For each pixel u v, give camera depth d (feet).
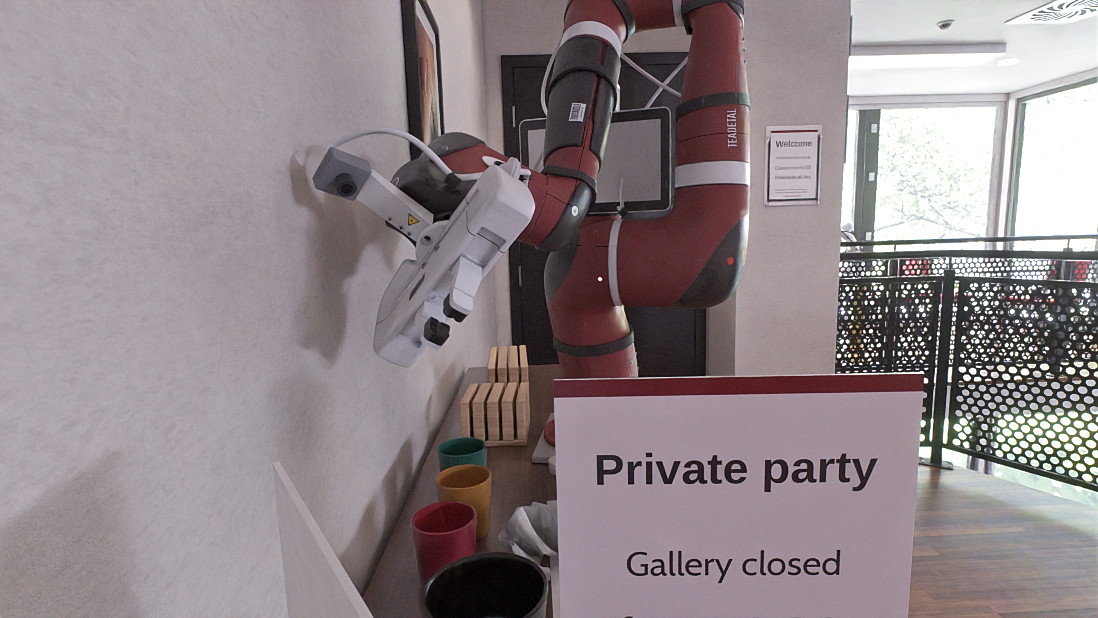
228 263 1.237
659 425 1.056
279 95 1.521
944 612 5.964
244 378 1.288
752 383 1.038
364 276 2.231
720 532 1.083
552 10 8.912
